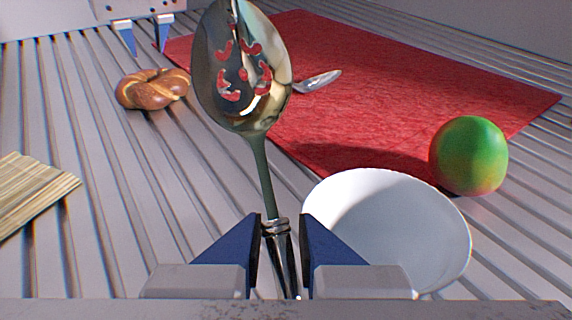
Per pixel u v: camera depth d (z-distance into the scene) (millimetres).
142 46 742
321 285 78
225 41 174
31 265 324
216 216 351
